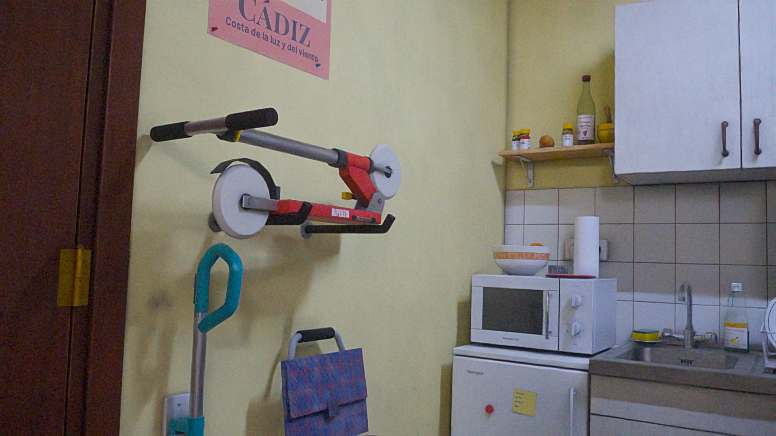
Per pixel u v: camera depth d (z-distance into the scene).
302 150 1.289
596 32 2.523
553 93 2.607
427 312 2.104
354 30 1.768
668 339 2.161
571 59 2.574
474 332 2.206
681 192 2.288
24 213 0.995
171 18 1.240
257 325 1.433
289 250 1.528
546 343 2.055
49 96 1.032
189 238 1.273
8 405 0.968
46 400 1.020
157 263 1.207
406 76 2.007
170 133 1.142
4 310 0.967
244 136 1.152
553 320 2.048
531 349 2.155
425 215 2.100
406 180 1.999
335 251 1.683
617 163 2.134
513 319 2.135
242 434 1.388
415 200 2.045
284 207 1.204
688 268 2.254
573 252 2.438
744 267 2.151
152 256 1.198
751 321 2.126
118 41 1.127
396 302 1.939
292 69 1.545
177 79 1.252
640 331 2.204
